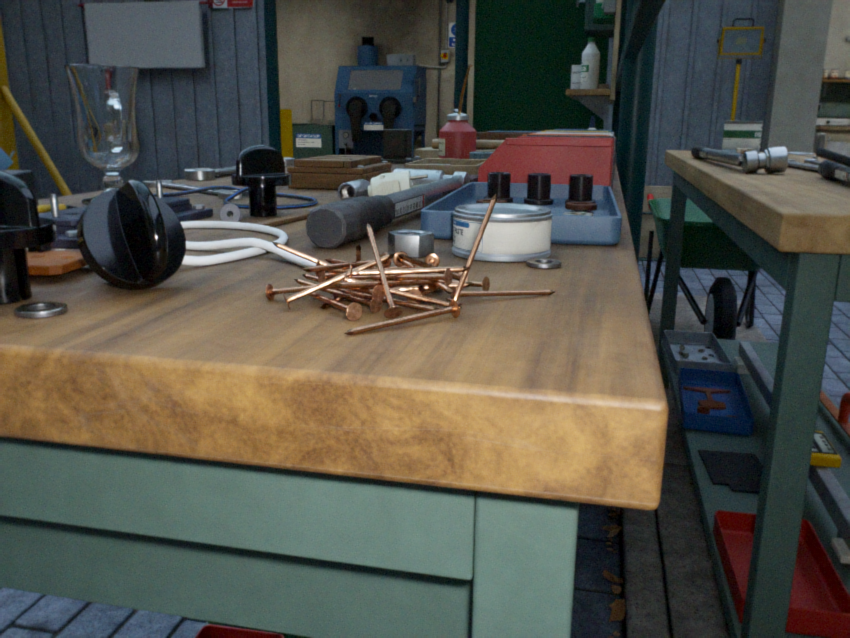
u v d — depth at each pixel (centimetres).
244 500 36.3
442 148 166.3
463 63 393.3
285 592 42.6
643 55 171.5
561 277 49.2
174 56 601.3
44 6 626.5
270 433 31.6
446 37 867.0
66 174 659.9
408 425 30.1
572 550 33.2
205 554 43.2
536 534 33.4
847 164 122.8
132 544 44.1
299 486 35.4
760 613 100.7
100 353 32.8
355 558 35.7
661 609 147.0
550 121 397.4
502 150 94.1
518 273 50.3
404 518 34.6
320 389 30.6
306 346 33.9
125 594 45.2
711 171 152.2
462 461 30.0
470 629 40.5
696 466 166.3
